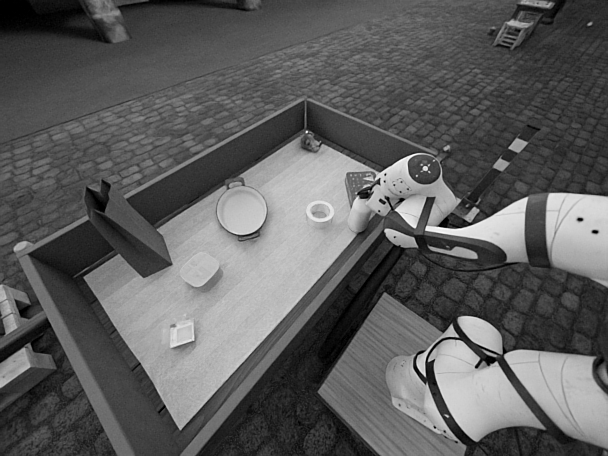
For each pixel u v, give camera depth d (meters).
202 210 1.010
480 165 2.163
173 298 0.786
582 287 1.479
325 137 1.323
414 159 0.491
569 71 3.415
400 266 1.556
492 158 2.225
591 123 2.593
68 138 2.369
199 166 0.977
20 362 1.091
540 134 2.464
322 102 2.827
